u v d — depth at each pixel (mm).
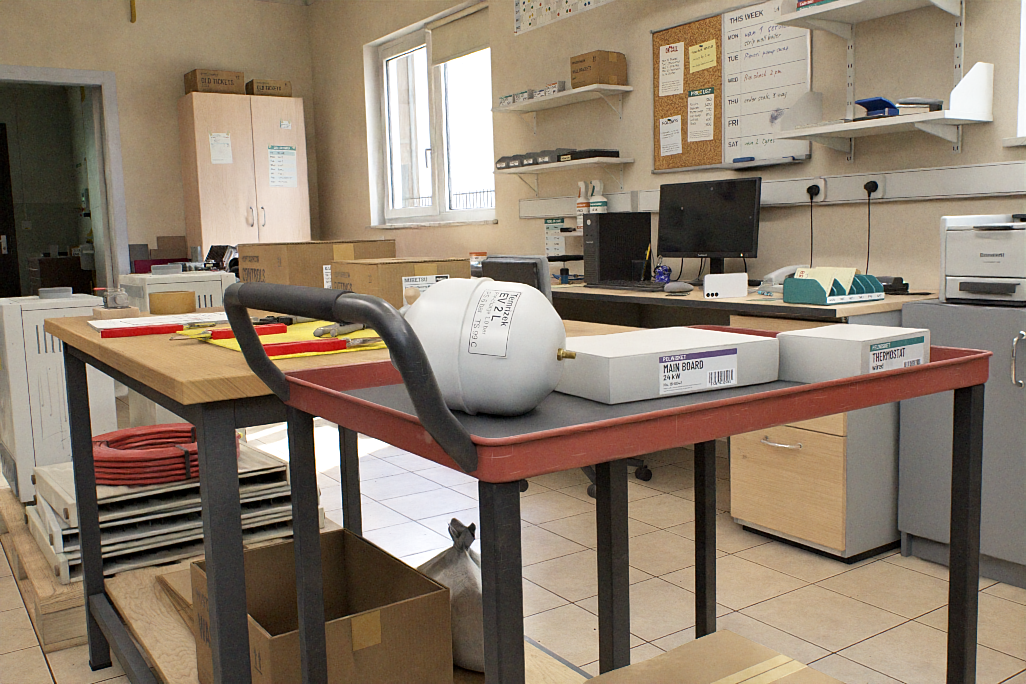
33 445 2901
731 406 831
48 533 2469
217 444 1170
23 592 2600
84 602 2294
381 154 6638
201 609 1609
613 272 3972
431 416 684
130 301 3250
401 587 1619
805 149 3459
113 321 1885
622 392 973
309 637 1087
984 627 2249
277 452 4298
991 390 2451
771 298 2920
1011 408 2411
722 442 3952
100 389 3001
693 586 2558
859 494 2667
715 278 2969
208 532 1185
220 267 5290
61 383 2933
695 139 3918
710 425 818
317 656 1094
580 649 2196
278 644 1330
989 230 2452
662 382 997
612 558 1555
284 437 4615
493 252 5329
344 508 2502
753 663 1268
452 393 905
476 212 5661
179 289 3120
